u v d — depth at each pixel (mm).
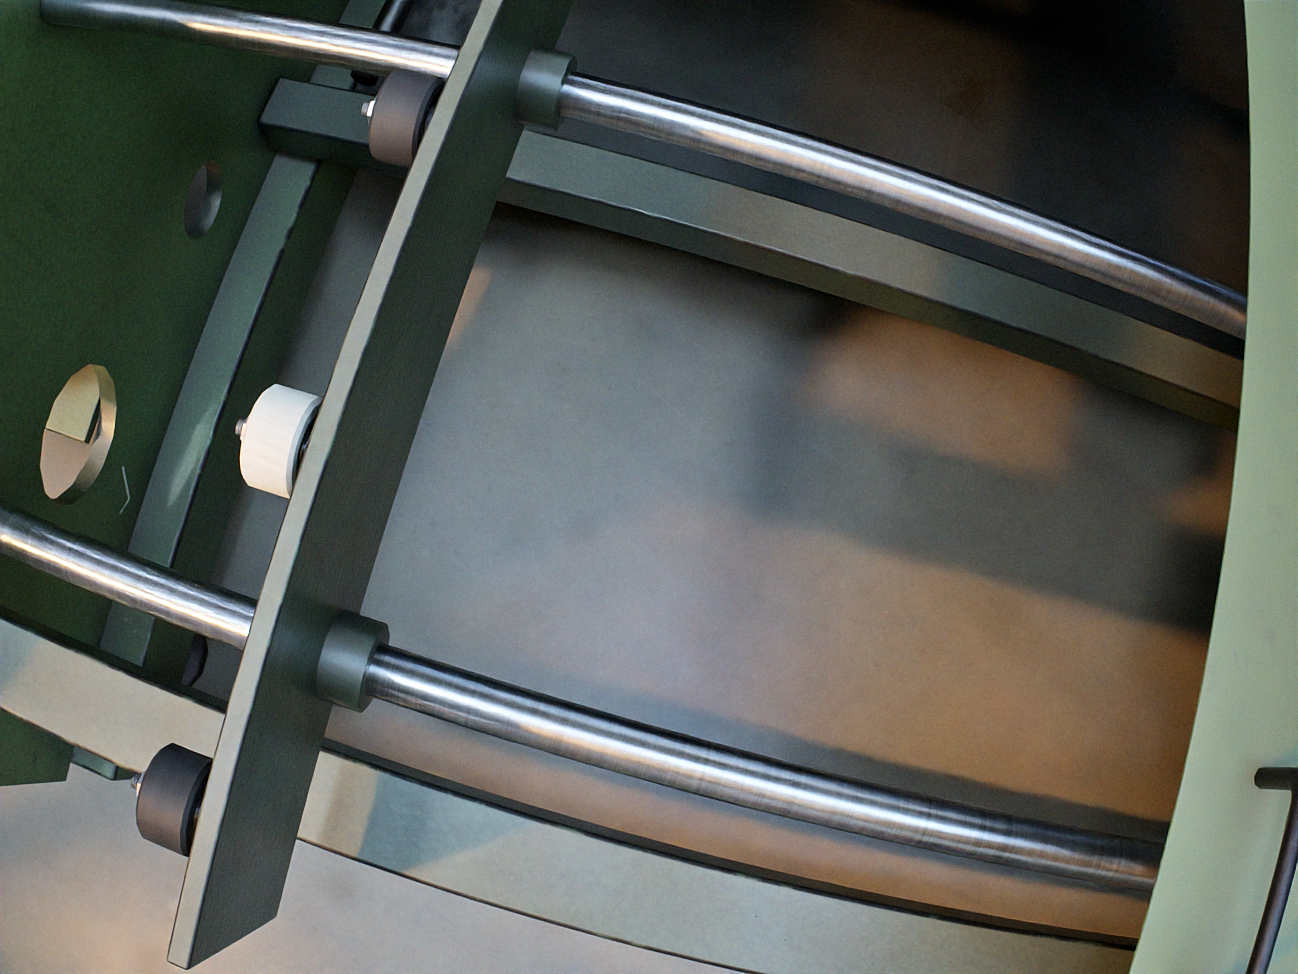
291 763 512
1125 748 1200
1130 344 1028
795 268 1054
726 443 1263
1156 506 1267
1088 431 1284
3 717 823
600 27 1164
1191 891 394
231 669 1185
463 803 602
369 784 602
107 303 860
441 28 1158
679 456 1258
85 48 695
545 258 1304
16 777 861
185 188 941
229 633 534
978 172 1143
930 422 1278
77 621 943
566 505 1241
